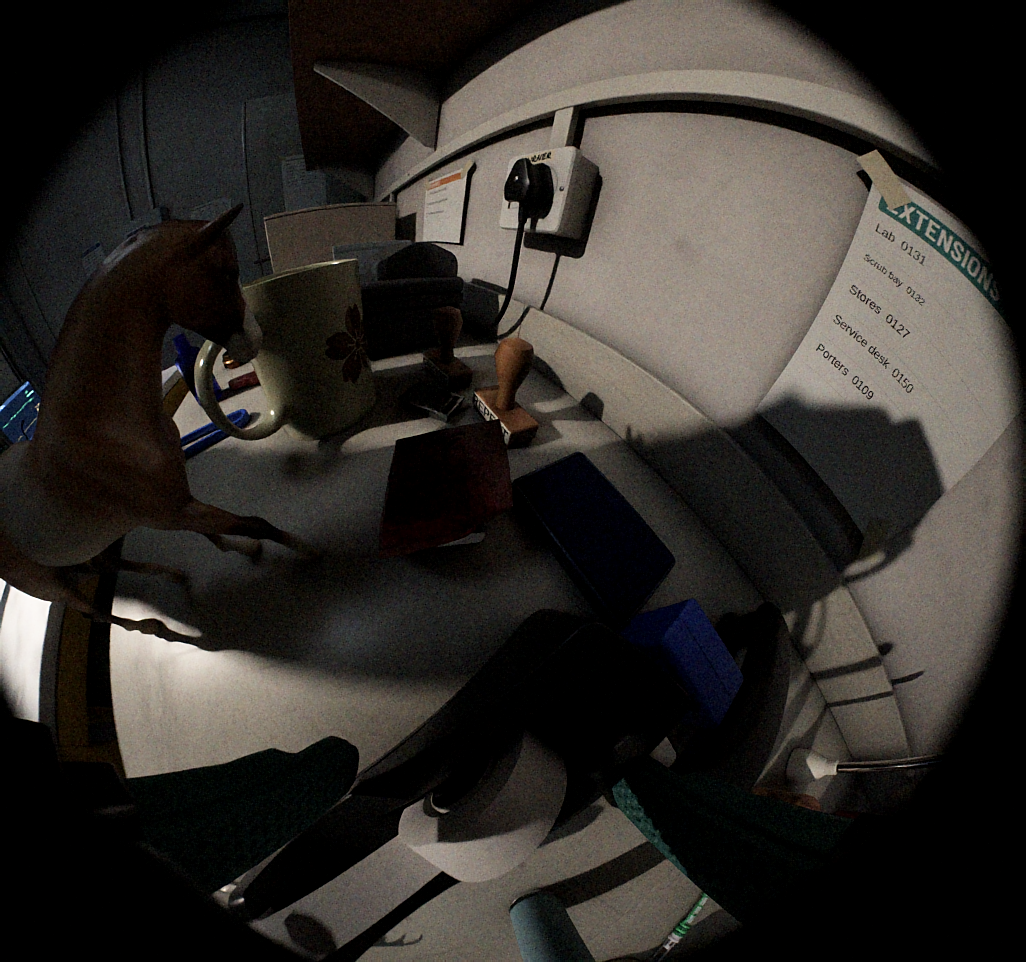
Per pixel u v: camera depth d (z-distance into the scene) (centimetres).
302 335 10.6
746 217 5.6
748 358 10.4
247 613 7.7
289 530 11.4
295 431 15.2
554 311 23.9
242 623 7.2
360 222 33.2
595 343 19.9
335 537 11.9
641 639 7.2
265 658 6.6
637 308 16.3
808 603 7.4
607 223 14.0
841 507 6.0
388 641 9.0
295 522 11.8
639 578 11.3
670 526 15.5
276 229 23.9
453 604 10.8
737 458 12.4
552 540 12.6
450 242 33.5
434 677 8.3
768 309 7.7
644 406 18.2
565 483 15.1
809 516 8.5
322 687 6.7
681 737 5.5
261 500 12.1
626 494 17.0
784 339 7.6
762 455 11.4
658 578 11.3
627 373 18.4
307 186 48.2
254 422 16.5
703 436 14.4
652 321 15.7
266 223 21.6
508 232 23.1
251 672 5.9
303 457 15.0
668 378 16.7
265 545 10.4
